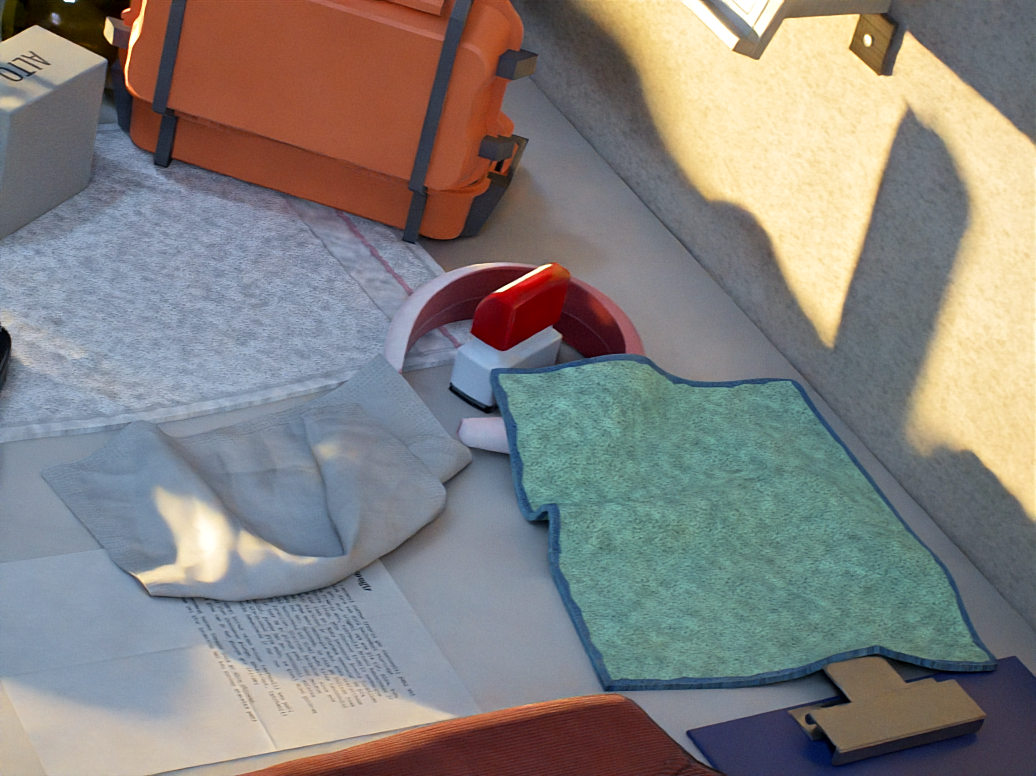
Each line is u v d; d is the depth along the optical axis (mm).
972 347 1647
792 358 1808
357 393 1669
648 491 1648
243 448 1615
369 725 1438
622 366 1683
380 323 1745
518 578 1564
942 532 1679
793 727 1496
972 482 1658
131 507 1548
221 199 1833
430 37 1719
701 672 1518
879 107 1705
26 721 1393
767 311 1828
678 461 1681
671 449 1689
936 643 1579
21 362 1639
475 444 1643
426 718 1451
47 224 1768
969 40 1625
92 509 1542
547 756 1390
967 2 1624
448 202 1817
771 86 1803
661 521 1597
